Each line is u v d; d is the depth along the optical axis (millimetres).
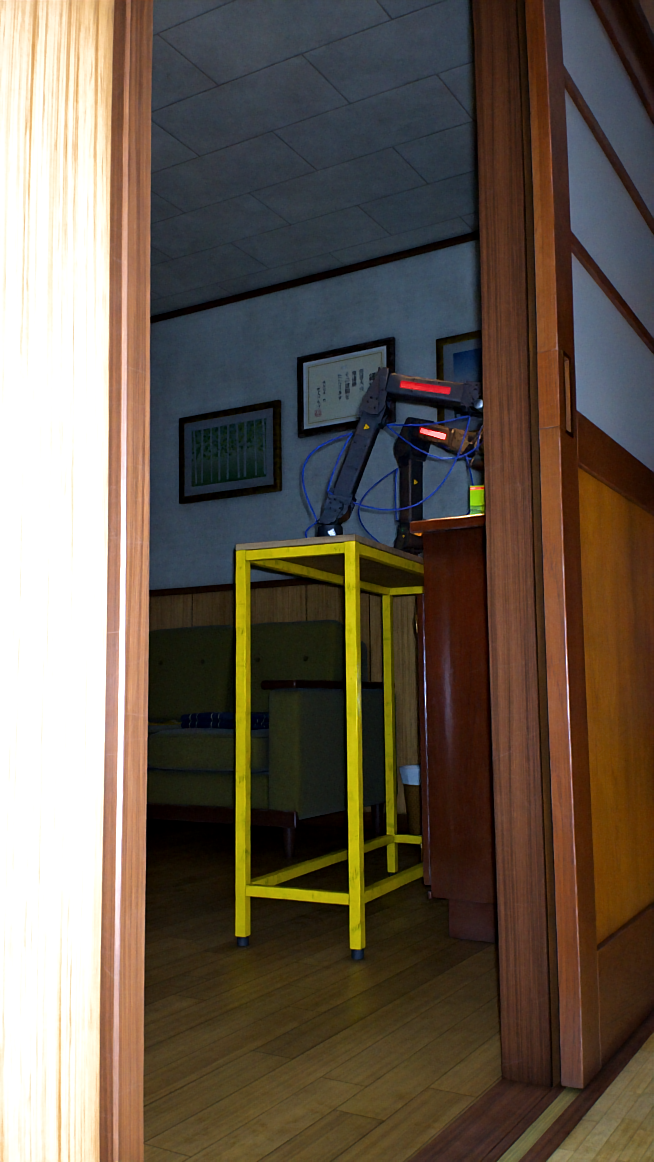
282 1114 1335
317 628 4081
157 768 3745
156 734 3747
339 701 3732
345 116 3363
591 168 1789
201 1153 1218
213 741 3601
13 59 578
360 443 2451
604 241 1836
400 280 4372
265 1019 1737
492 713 1501
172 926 2455
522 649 1486
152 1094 1407
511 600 1501
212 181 3775
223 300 4849
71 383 603
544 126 1542
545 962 1430
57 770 574
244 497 4703
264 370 4705
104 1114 583
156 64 3075
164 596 4899
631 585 1842
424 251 4310
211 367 4869
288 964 2094
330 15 2858
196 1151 1223
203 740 3623
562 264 1547
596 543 1658
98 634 609
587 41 1833
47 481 581
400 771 3790
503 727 1490
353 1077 1466
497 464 1531
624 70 2084
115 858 595
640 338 2042
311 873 3173
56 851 570
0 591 546
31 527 568
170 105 3292
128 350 630
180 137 3480
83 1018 580
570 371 1549
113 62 653
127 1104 588
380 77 3152
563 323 1534
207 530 4798
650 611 1958
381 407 2432
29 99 588
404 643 4211
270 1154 1215
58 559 584
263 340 4723
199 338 4922
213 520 4785
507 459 1524
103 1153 581
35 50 594
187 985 1948
